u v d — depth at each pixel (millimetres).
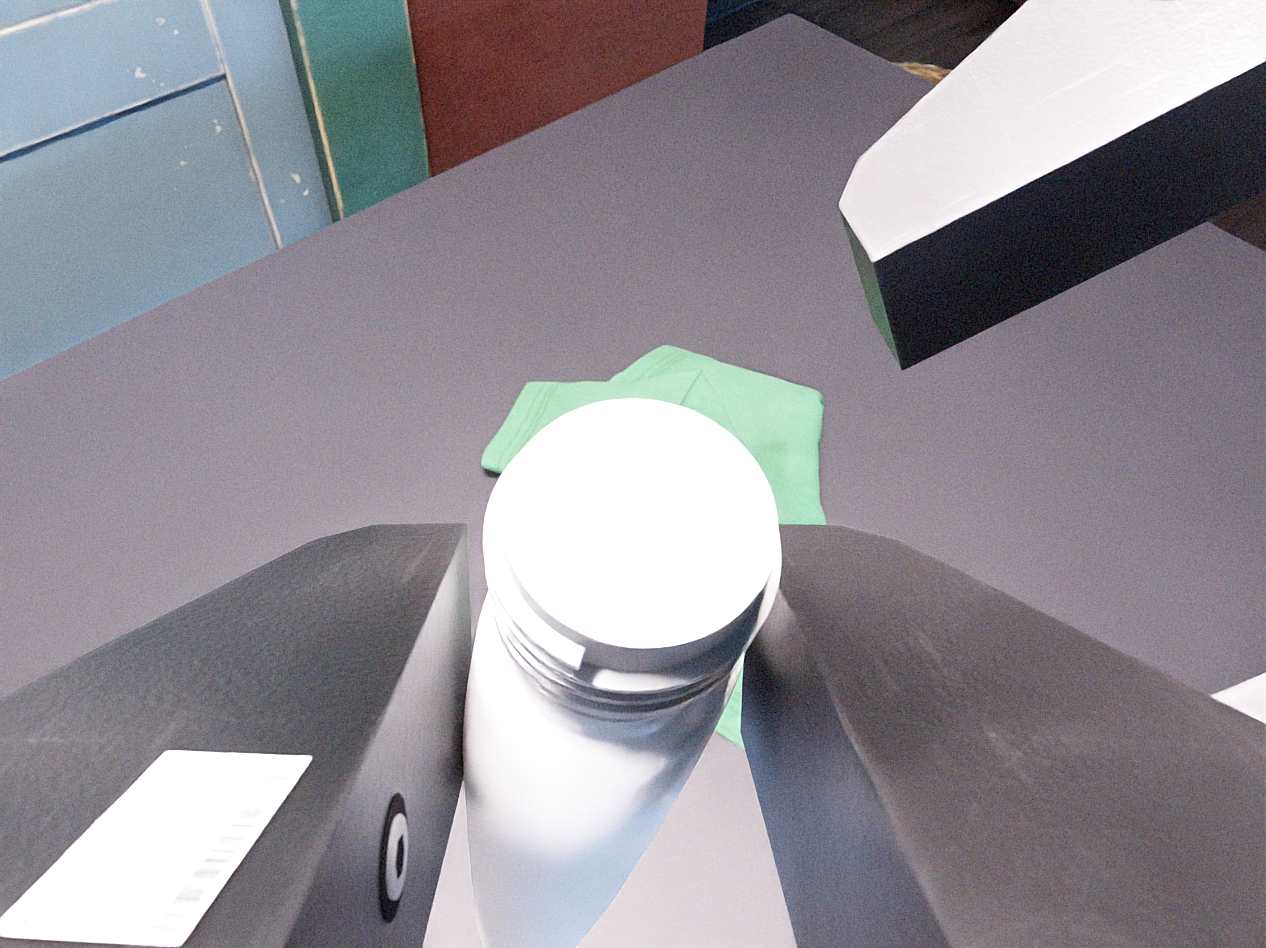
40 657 492
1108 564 552
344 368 628
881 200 113
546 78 1237
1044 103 110
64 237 943
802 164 790
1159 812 54
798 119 832
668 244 719
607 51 1284
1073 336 671
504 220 730
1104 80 108
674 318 669
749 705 103
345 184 1095
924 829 52
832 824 66
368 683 68
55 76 844
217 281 677
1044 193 109
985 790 56
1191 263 727
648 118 825
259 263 690
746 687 105
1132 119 105
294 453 582
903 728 63
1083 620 528
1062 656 73
